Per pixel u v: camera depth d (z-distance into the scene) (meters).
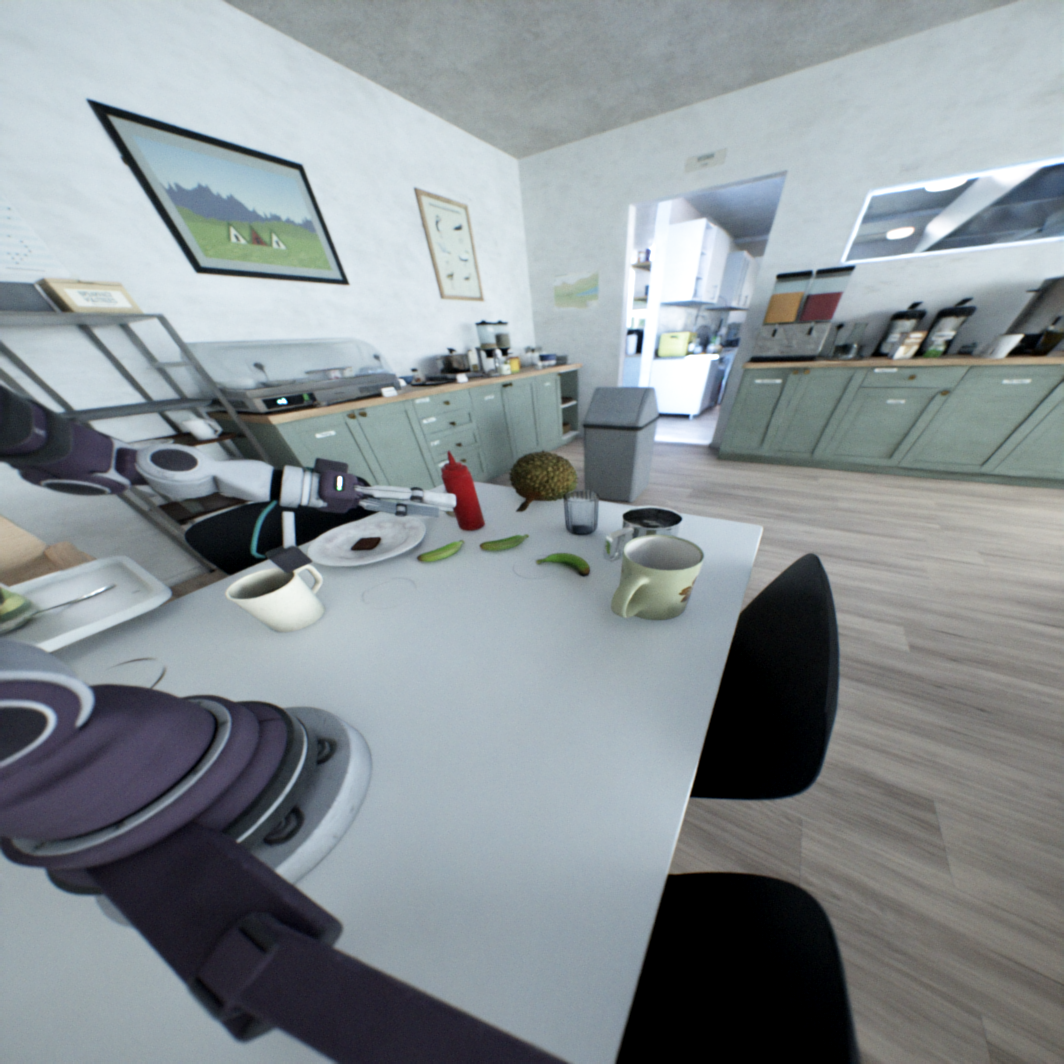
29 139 1.094
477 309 2.727
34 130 1.096
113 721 0.184
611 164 2.363
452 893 0.253
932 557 1.643
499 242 2.682
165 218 1.347
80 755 0.172
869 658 1.171
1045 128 1.647
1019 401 1.979
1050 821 0.774
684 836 0.784
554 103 1.970
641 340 4.283
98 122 1.179
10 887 0.269
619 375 3.294
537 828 0.284
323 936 0.165
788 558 1.695
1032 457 2.110
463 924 0.239
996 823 0.776
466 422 2.352
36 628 0.483
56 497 1.373
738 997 0.230
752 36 1.593
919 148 1.824
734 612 0.488
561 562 0.598
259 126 1.477
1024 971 0.600
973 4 1.495
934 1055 0.536
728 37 1.591
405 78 1.723
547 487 0.764
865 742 0.939
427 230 2.182
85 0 1.092
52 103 1.105
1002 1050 0.537
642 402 1.925
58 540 1.413
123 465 0.239
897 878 0.708
